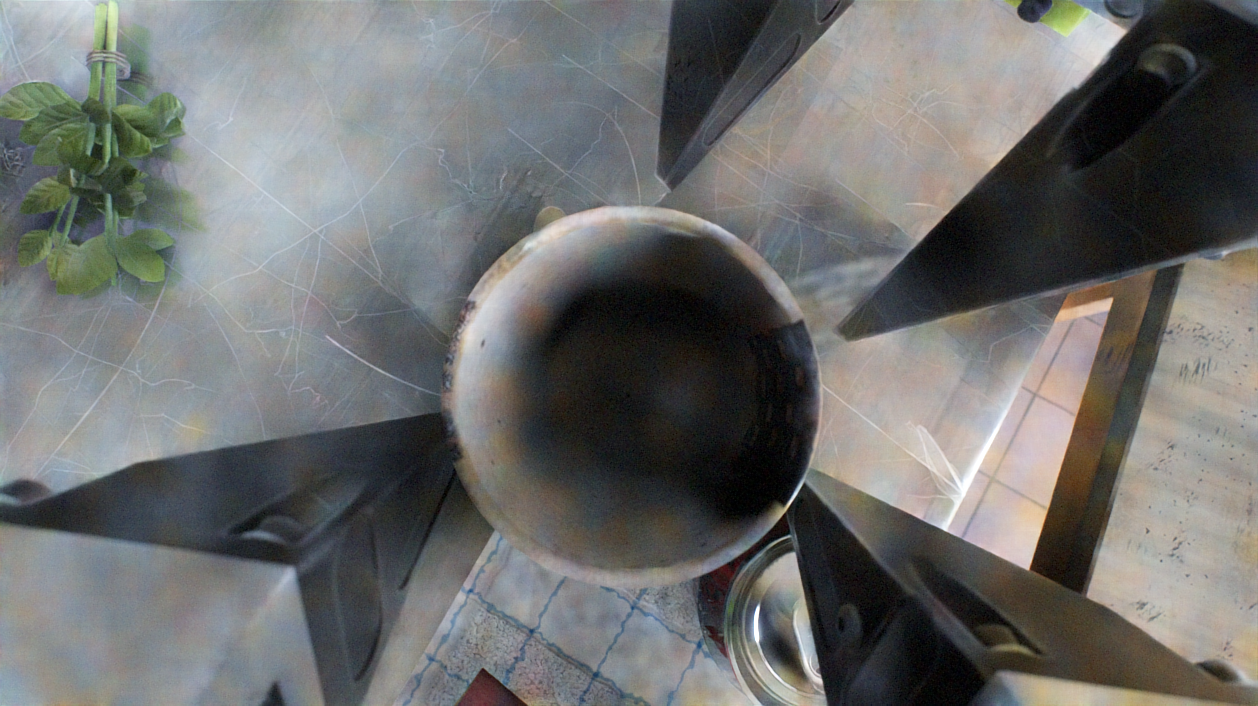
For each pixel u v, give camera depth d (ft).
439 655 0.784
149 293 0.881
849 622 0.254
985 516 3.540
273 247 0.882
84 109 0.844
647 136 0.882
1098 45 0.873
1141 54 0.244
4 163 0.918
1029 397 3.625
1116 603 0.890
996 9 0.887
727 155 0.873
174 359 0.866
